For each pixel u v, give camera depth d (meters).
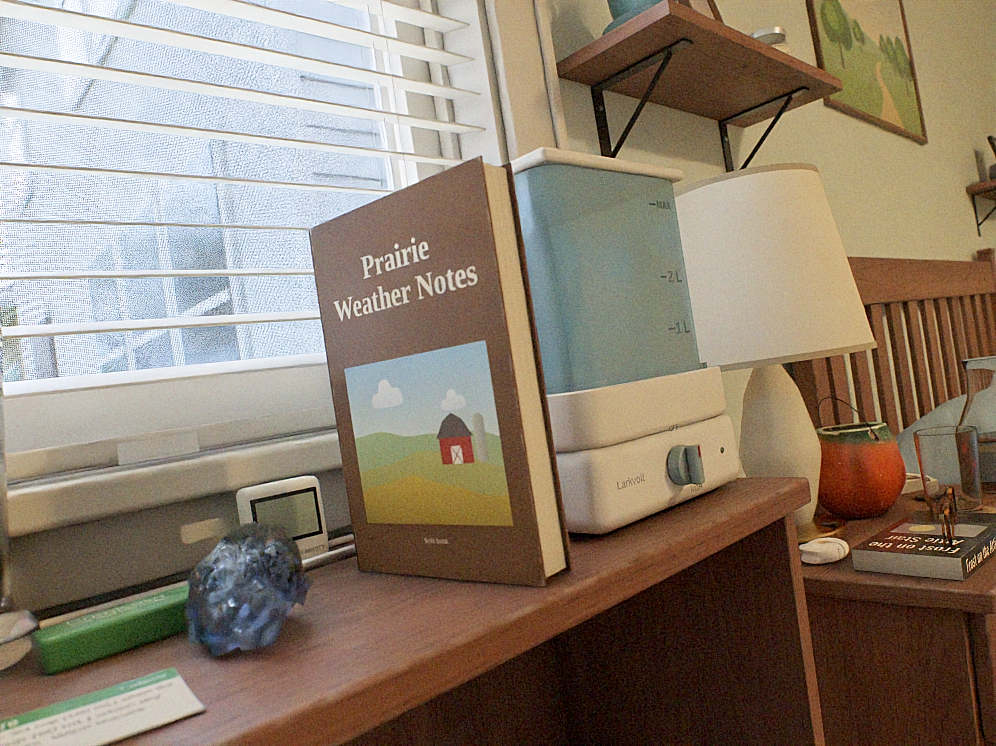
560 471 0.476
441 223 0.403
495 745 0.721
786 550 0.575
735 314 0.807
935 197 2.014
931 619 0.671
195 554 0.548
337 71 0.741
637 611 0.697
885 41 1.847
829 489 0.939
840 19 1.637
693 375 0.543
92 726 0.277
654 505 0.495
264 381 0.717
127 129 0.614
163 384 0.651
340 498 0.637
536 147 0.859
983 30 2.757
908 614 0.687
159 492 0.497
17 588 0.467
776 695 0.594
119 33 0.608
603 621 0.732
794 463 0.857
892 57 1.871
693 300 0.847
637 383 0.495
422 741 0.664
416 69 0.893
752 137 1.280
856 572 0.730
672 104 1.087
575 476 0.467
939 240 1.993
